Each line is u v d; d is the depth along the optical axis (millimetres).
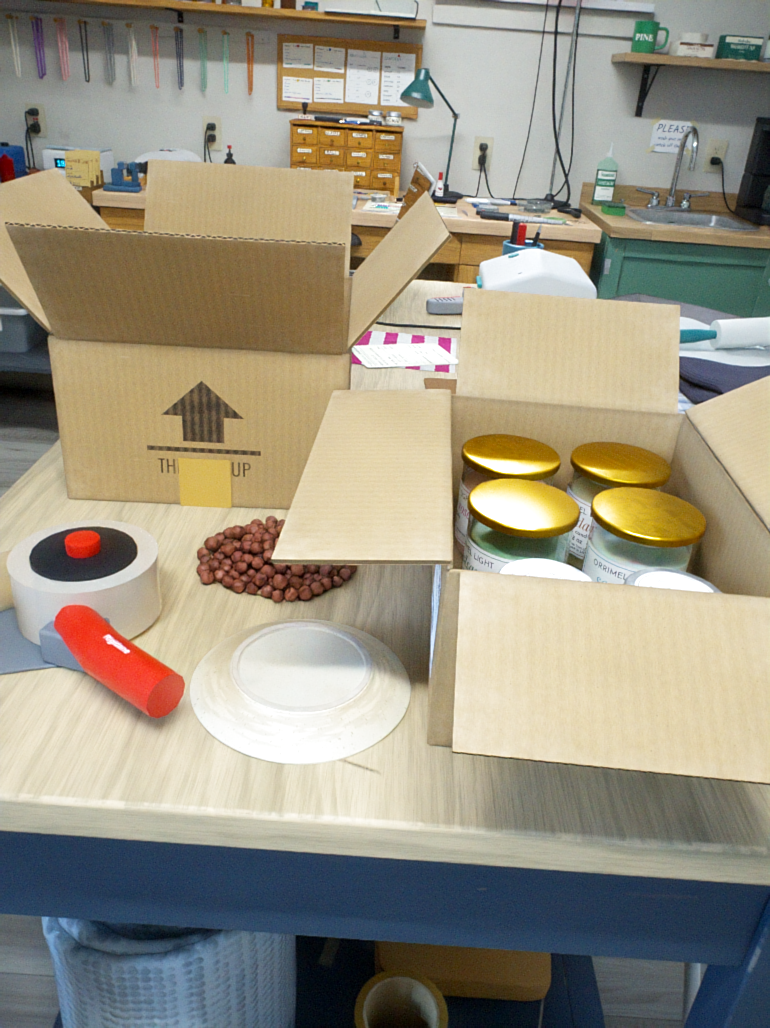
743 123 2985
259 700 525
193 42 2920
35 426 3179
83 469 769
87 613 553
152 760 499
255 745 508
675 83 2933
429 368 1212
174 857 534
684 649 441
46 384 3513
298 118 2928
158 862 537
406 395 711
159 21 2893
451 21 2851
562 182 3095
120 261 627
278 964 801
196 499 785
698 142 2814
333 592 674
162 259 624
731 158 3040
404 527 500
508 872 531
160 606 626
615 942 560
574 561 711
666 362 731
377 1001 917
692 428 694
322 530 501
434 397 705
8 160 2848
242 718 521
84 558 590
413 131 3031
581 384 727
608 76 2929
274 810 471
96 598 563
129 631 591
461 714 417
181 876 542
